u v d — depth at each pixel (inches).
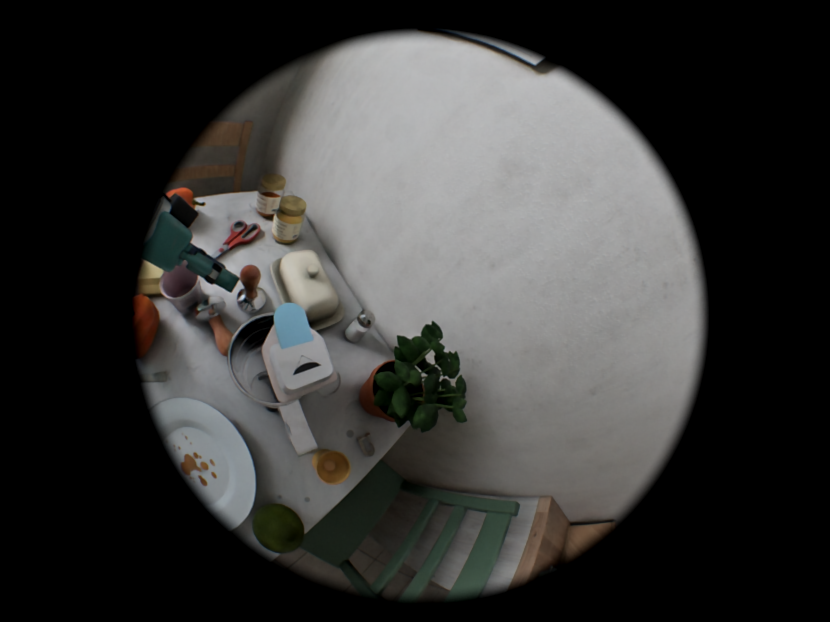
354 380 13.65
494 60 4.59
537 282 9.25
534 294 9.55
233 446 6.00
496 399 13.31
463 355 13.59
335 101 10.70
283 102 14.21
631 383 7.23
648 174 3.69
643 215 4.74
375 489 18.22
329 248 17.79
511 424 13.30
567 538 10.27
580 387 9.39
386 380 8.62
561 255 8.05
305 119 13.36
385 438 12.70
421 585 6.27
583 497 10.97
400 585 17.33
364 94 9.28
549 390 10.71
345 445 10.71
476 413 14.89
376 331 17.25
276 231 13.39
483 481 18.35
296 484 7.43
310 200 17.13
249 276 8.61
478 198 9.28
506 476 15.86
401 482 20.60
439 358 11.60
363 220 14.16
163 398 4.27
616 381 7.86
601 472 9.41
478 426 15.32
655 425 6.19
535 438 12.42
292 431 6.44
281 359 6.27
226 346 7.71
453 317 12.96
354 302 17.19
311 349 7.30
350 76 8.79
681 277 4.18
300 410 7.15
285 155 17.41
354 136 11.47
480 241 10.19
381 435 12.65
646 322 6.11
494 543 8.04
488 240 9.92
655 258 5.00
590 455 9.84
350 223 15.04
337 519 13.47
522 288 9.83
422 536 16.47
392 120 9.50
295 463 8.15
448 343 13.94
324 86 10.34
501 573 7.35
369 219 13.81
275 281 12.27
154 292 5.14
